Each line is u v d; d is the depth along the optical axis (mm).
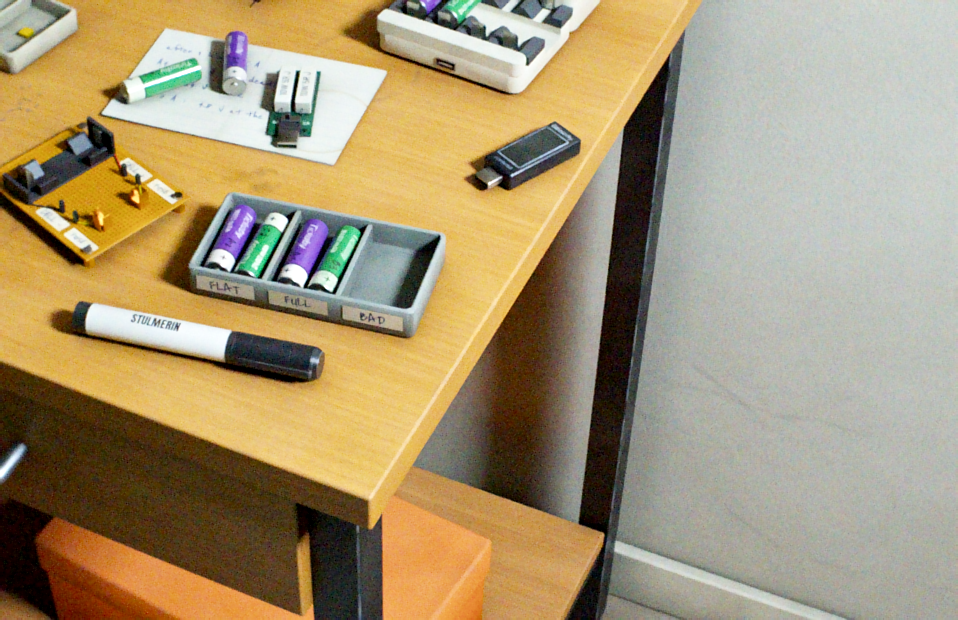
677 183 1445
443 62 1133
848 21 1282
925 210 1361
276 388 944
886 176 1356
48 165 1047
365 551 965
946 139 1312
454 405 1730
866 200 1379
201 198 1048
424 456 1799
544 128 1085
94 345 961
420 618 1430
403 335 971
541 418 1692
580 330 1597
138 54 1145
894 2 1255
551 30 1152
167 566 1455
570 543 1642
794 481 1610
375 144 1088
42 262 1005
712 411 1595
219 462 926
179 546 1003
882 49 1285
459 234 1034
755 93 1357
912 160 1337
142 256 1011
